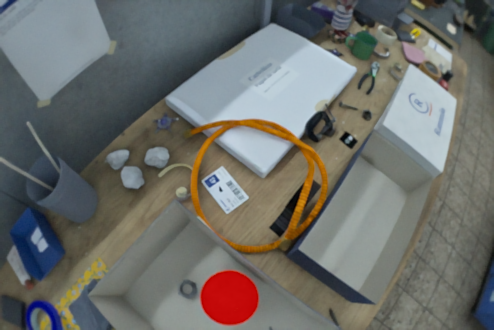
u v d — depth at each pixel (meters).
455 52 2.374
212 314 0.294
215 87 0.680
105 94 0.577
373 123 0.689
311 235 0.554
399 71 0.802
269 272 0.522
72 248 0.523
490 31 2.353
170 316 0.372
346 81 0.713
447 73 0.768
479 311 0.992
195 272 0.405
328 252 0.538
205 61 0.813
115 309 0.311
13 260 0.476
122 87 0.610
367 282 0.490
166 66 0.690
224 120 0.601
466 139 1.744
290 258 0.524
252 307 0.299
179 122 0.673
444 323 1.130
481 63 2.392
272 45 0.765
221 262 0.414
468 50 2.484
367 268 0.521
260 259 0.534
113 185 0.595
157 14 0.529
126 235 0.546
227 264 0.412
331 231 0.558
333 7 0.972
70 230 0.542
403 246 0.441
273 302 0.387
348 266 0.524
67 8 0.334
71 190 0.458
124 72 0.581
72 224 0.548
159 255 0.415
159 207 0.576
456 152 1.677
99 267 0.507
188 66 0.766
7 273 0.471
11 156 0.420
